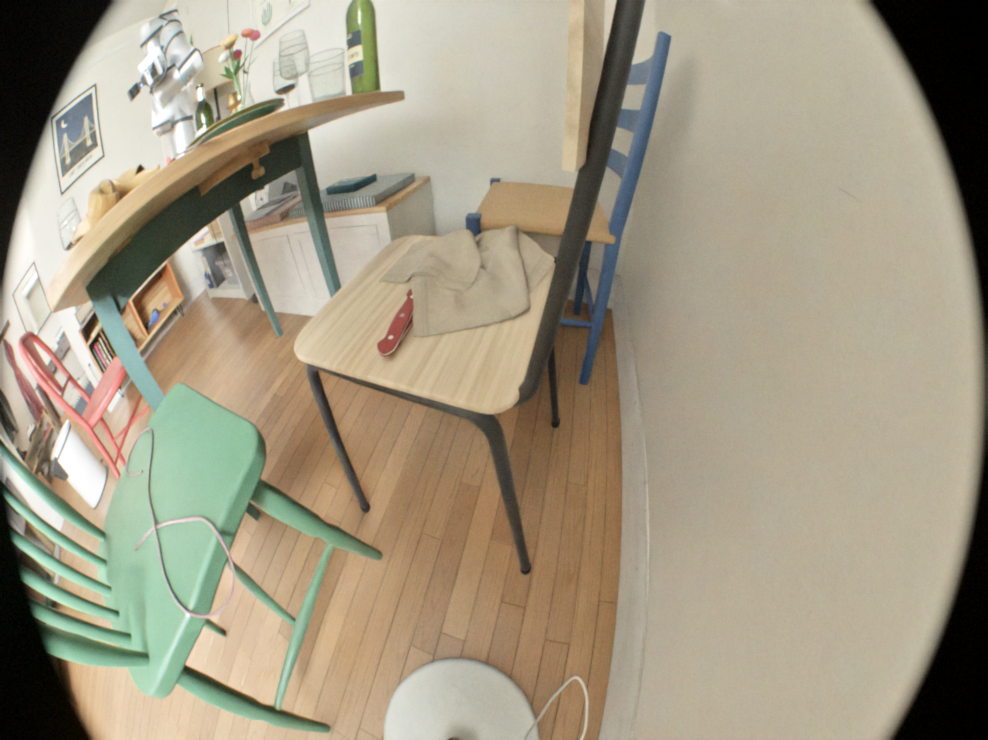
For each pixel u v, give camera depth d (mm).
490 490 734
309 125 436
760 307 246
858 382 92
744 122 221
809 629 87
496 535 661
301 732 320
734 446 281
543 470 766
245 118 225
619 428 841
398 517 685
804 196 141
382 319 409
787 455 179
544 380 968
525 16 594
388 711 387
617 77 117
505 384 326
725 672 167
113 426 764
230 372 1037
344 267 1028
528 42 659
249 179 457
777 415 204
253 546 586
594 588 569
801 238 159
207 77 507
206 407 306
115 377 376
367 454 798
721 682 165
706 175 369
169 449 252
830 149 83
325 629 493
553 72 713
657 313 649
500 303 413
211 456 255
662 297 619
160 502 199
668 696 243
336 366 351
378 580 584
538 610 549
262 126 223
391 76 808
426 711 389
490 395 316
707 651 213
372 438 832
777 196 188
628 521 615
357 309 431
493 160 982
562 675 455
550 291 233
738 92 212
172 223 287
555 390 755
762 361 240
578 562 611
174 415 293
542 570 605
